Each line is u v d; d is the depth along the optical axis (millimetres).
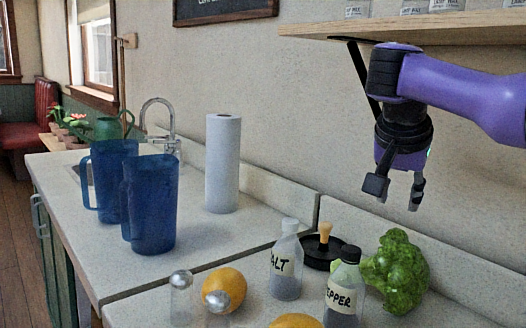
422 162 438
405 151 424
